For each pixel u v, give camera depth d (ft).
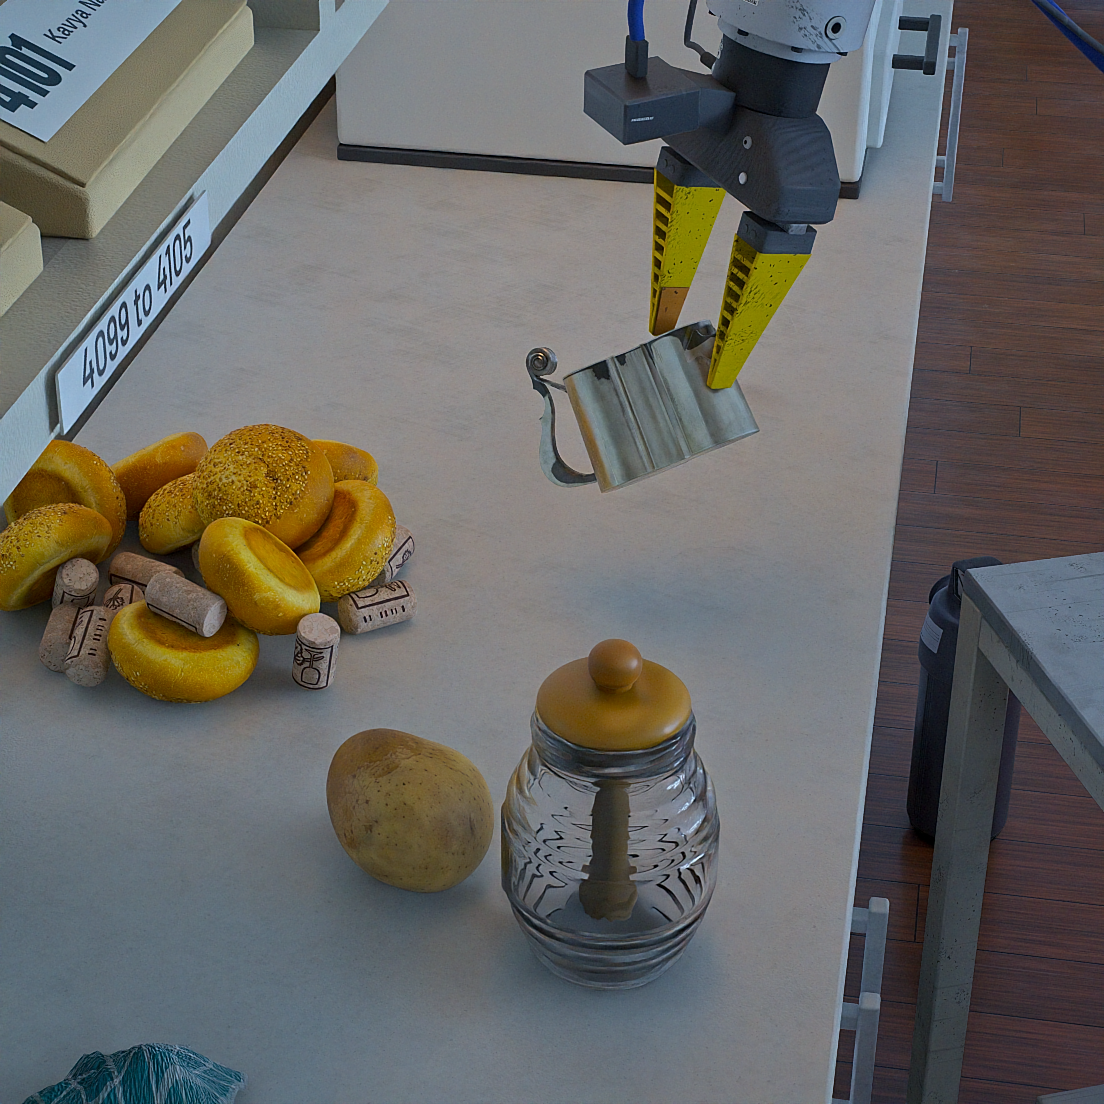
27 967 3.466
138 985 3.435
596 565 4.463
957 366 11.683
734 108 3.878
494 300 5.474
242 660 4.016
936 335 11.983
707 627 4.281
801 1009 3.409
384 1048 3.329
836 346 5.287
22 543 4.134
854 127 5.927
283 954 3.498
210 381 5.101
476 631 4.260
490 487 4.715
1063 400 11.380
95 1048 3.321
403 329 5.335
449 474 4.759
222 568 4.001
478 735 3.983
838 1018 3.401
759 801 3.835
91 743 3.950
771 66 3.825
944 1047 5.751
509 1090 3.260
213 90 2.227
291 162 6.193
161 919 3.563
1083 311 12.252
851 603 4.358
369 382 5.106
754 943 3.532
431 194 6.017
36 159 1.915
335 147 6.289
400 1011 3.395
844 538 4.560
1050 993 7.728
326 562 4.199
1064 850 8.377
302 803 3.815
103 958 3.485
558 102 6.027
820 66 3.853
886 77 6.102
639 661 3.261
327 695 4.080
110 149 1.978
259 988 3.433
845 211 5.955
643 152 6.053
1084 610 5.039
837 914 3.592
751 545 4.533
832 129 5.939
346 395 5.052
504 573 4.434
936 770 8.207
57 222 1.933
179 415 4.964
